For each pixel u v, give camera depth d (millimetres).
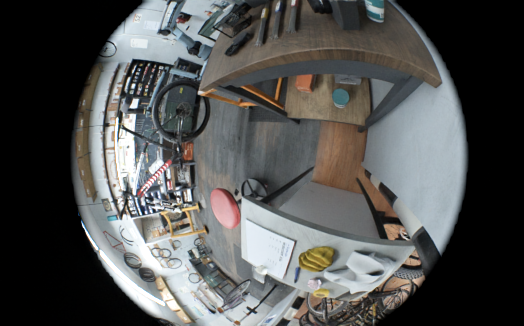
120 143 980
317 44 111
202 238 2791
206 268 2798
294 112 751
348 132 775
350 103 542
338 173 840
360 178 735
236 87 391
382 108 239
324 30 97
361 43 73
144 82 1116
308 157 979
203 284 1964
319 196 691
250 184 1250
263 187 1114
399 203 180
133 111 261
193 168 2430
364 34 63
